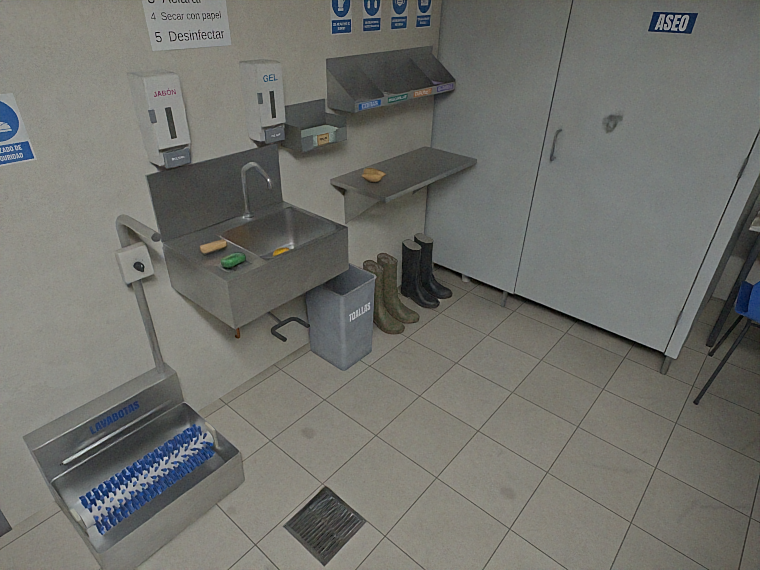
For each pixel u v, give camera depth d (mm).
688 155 2135
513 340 2811
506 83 2529
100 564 1632
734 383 2549
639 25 2072
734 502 1965
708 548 1803
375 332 2849
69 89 1463
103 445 1870
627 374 2587
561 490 1987
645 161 2251
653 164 2235
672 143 2156
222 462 2026
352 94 2333
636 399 2432
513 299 3178
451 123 2827
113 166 1630
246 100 1894
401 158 2728
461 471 2051
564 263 2706
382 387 2464
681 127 2113
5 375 1612
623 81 2186
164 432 2065
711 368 2644
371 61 2352
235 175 1986
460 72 2670
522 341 2805
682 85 2055
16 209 1469
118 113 1585
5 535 1795
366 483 1993
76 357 1768
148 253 1725
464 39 2585
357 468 2053
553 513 1900
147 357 1992
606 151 2342
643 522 1880
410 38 2509
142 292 1800
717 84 1981
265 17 1856
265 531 1815
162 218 1813
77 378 1800
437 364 2621
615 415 2339
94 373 1843
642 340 2590
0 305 1528
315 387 2454
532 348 2753
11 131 1392
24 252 1525
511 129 2606
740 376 2596
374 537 1803
